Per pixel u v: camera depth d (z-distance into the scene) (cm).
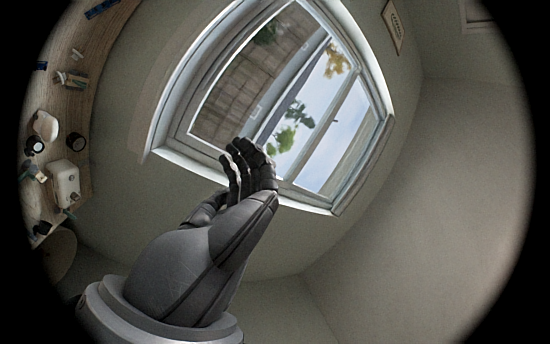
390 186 96.5
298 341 38.0
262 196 6.3
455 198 35.0
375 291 54.1
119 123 17.2
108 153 17.4
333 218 79.9
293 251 80.9
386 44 37.7
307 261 111.3
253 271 77.0
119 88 13.7
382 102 64.7
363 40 34.6
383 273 59.8
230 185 12.3
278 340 37.1
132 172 23.6
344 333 40.5
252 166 11.0
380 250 75.2
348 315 53.5
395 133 75.4
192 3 12.1
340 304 67.6
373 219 97.7
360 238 98.8
